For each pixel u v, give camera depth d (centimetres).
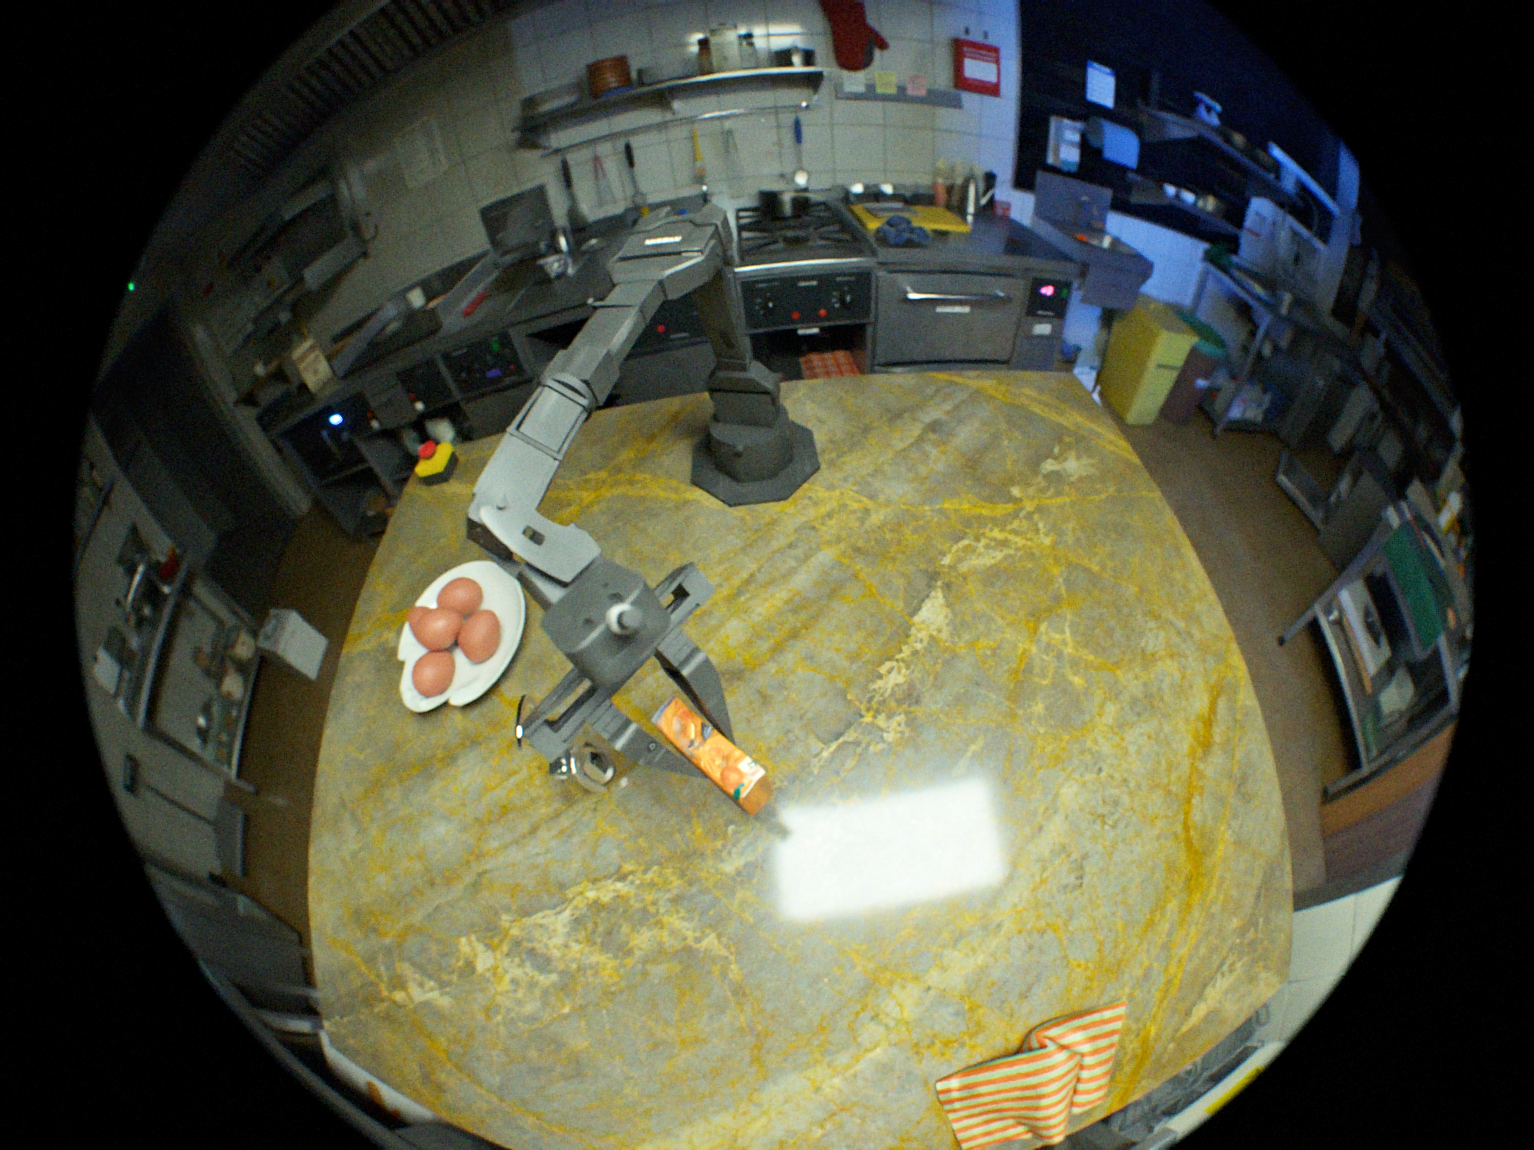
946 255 115.7
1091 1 56.7
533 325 123.9
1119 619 56.9
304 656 145.1
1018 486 72.3
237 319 114.5
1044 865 40.8
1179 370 167.1
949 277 122.2
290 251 101.5
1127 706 49.7
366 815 46.9
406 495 86.3
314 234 102.6
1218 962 24.7
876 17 89.9
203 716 105.9
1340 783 68.0
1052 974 32.6
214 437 147.4
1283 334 137.3
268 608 178.8
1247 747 41.5
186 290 72.4
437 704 53.0
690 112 122.3
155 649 63.9
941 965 36.2
